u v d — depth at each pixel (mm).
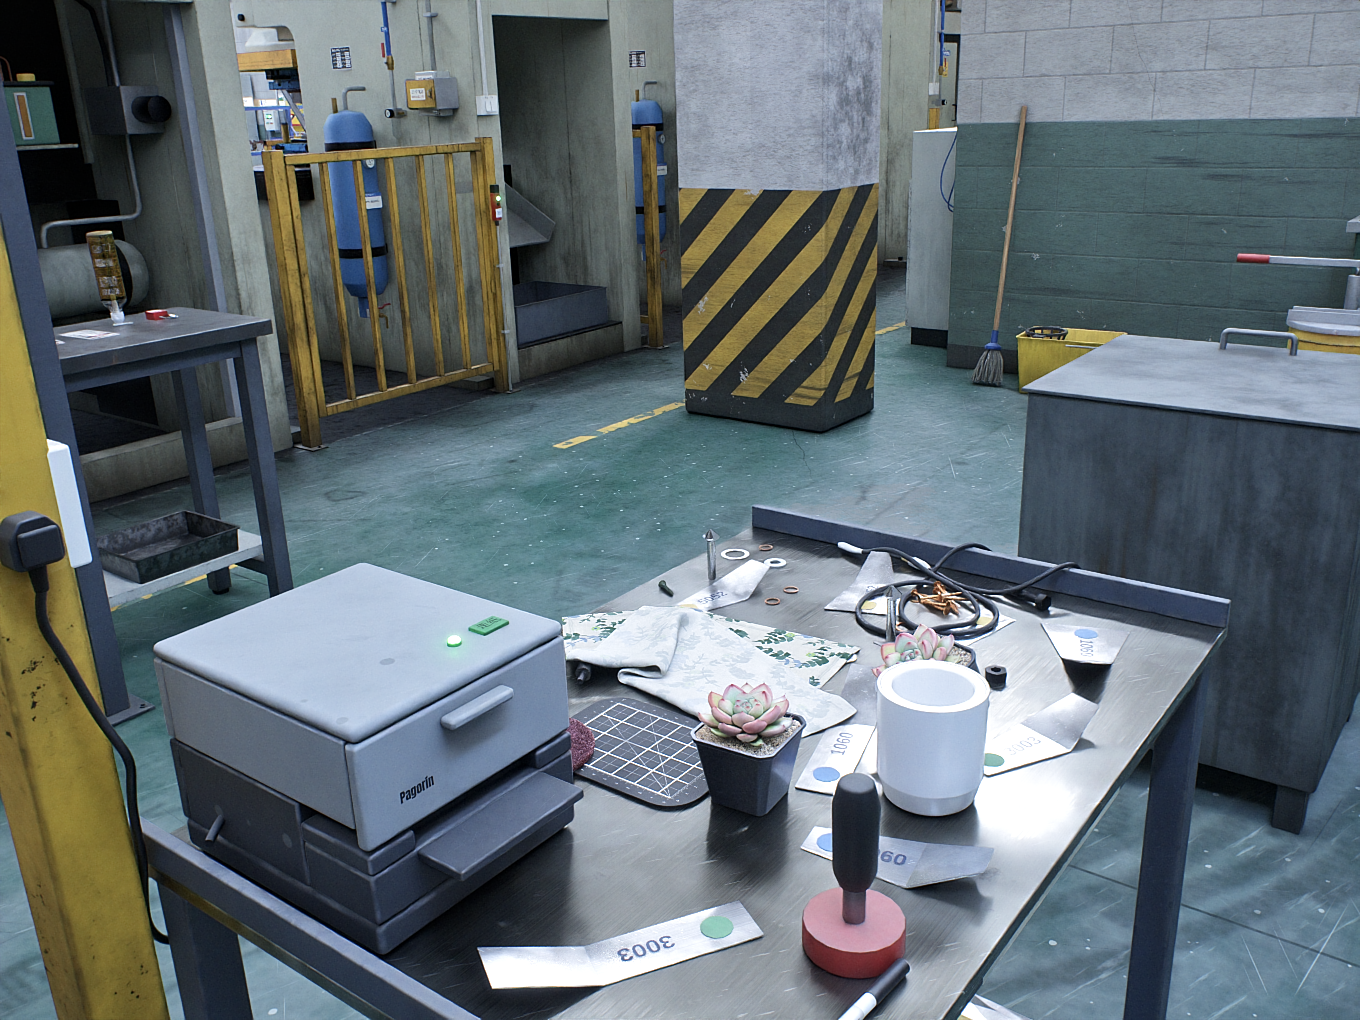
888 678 967
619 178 6521
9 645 795
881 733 954
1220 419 2135
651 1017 756
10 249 2503
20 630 799
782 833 940
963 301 6037
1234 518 2168
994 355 5723
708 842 931
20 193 2500
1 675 800
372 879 790
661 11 7665
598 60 6360
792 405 5086
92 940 881
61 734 835
